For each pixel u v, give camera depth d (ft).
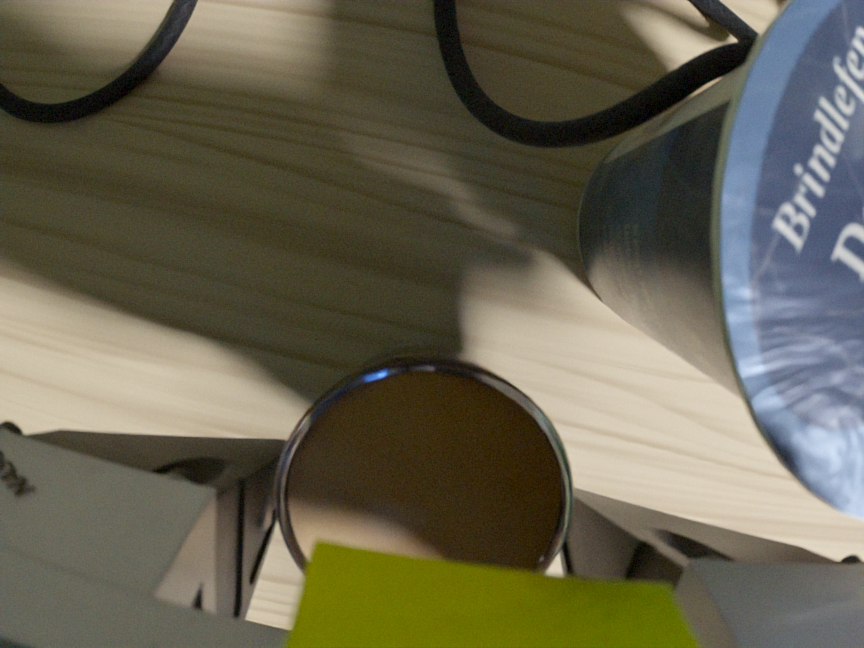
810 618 0.194
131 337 0.515
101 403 0.522
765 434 0.212
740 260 0.201
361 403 0.334
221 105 0.491
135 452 0.268
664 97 0.337
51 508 0.180
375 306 0.522
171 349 0.519
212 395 0.526
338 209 0.509
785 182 0.198
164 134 0.491
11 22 0.463
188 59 0.483
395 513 0.345
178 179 0.498
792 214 0.200
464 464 0.342
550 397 0.541
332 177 0.505
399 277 0.520
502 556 0.352
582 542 0.358
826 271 0.203
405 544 0.348
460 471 0.342
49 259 0.500
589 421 0.547
